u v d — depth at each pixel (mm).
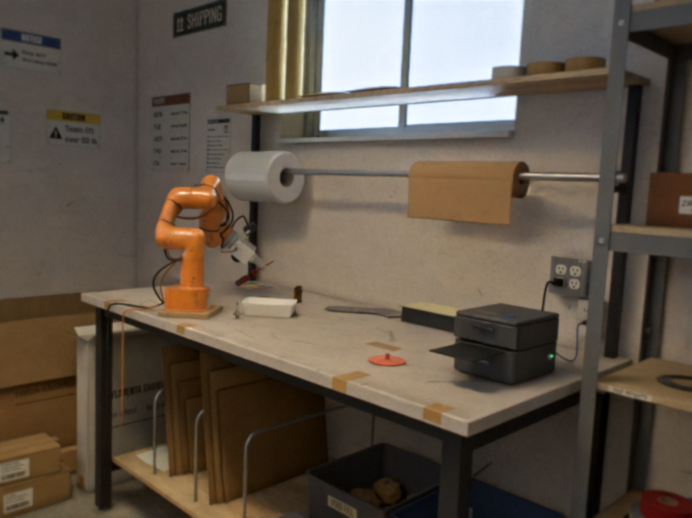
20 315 3343
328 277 2829
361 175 2440
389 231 2571
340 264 2773
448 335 2126
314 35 3042
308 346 1898
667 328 1858
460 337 1683
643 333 1868
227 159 3306
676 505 1589
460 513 1419
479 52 2414
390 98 2309
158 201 3809
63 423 3002
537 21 2091
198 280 2260
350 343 1957
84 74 3686
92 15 3683
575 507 1643
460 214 2092
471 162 2083
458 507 1411
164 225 2264
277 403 2518
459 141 2320
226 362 2382
